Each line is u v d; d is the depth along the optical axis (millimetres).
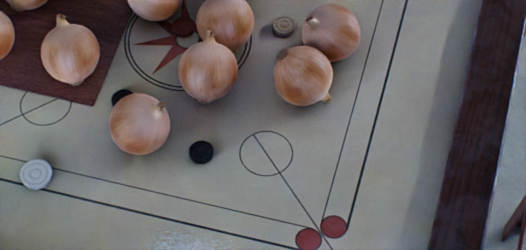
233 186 1544
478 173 1530
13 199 1536
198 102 1615
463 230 1486
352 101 1613
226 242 1501
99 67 1644
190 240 1503
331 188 1541
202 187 1544
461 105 1587
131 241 1502
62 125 1597
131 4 1654
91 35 1600
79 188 1544
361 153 1569
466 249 1472
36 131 1592
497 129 1566
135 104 1523
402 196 1534
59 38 1579
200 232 1509
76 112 1608
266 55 1656
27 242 1502
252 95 1620
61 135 1588
